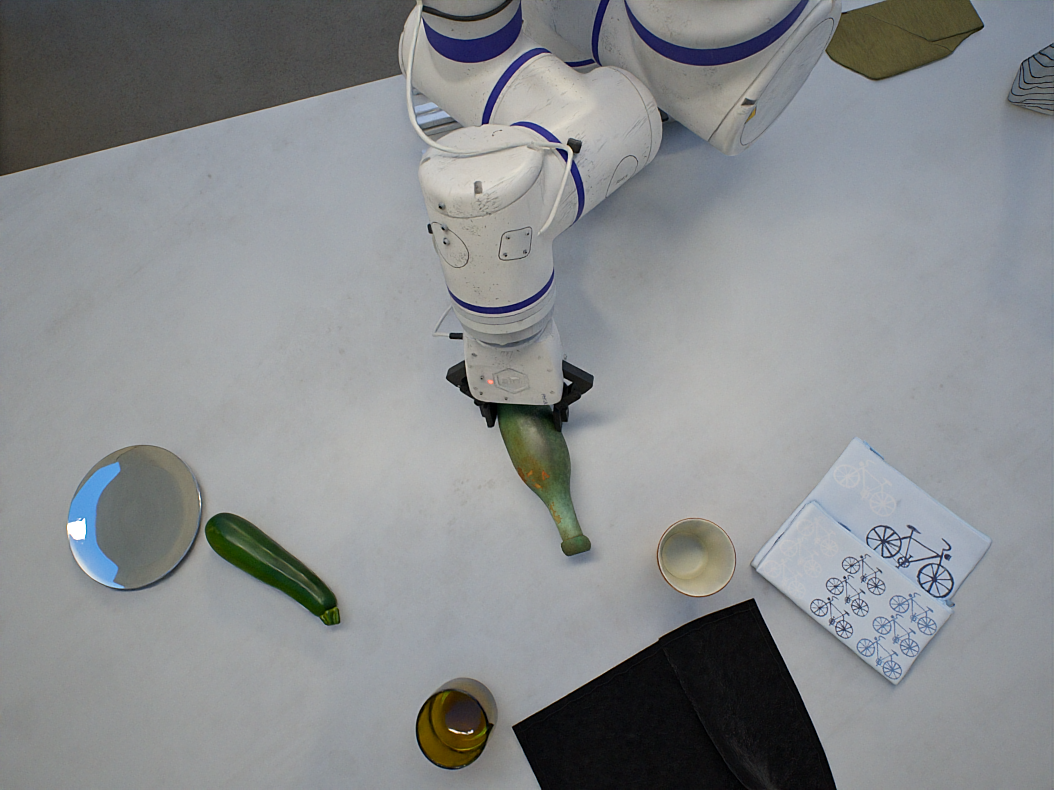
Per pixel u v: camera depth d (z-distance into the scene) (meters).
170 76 2.010
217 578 0.839
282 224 0.937
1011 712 0.711
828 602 0.739
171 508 0.864
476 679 0.779
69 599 0.855
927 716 0.719
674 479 0.802
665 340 0.840
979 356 0.793
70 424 0.908
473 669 0.782
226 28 2.025
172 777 0.794
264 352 0.898
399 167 0.936
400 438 0.851
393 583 0.813
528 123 0.560
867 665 0.736
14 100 2.057
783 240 0.850
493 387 0.712
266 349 0.899
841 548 0.751
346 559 0.826
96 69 2.047
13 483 0.899
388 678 0.790
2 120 2.046
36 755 0.817
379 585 0.815
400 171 0.934
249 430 0.877
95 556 0.857
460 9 0.527
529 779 0.750
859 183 0.855
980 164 0.843
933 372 0.795
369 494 0.840
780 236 0.852
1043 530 0.745
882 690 0.729
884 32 0.891
